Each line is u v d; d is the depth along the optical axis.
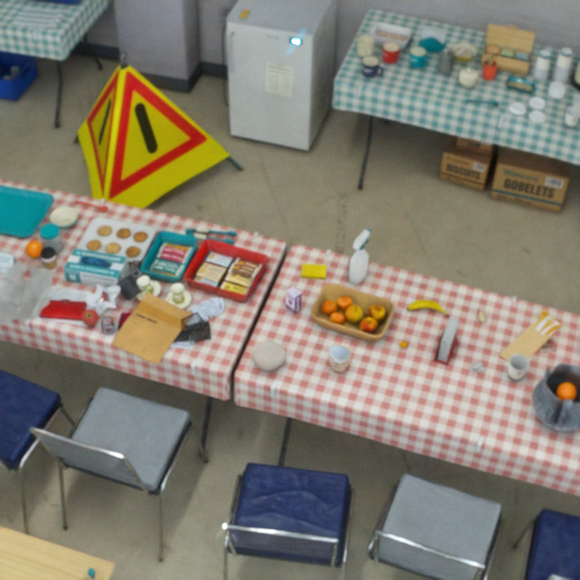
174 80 6.017
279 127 5.606
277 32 5.074
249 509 3.867
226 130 5.849
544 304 5.040
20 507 4.418
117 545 4.305
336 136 5.803
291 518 3.841
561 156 4.803
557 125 4.733
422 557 3.419
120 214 4.397
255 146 5.760
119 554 4.281
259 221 5.400
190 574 4.222
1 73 6.254
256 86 5.417
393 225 5.370
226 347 3.956
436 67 5.001
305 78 5.263
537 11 5.041
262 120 5.605
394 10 5.354
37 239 4.323
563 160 5.295
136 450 4.028
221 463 4.532
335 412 3.832
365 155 5.434
